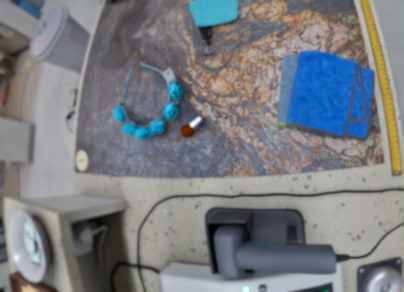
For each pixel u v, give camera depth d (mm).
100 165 336
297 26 407
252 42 397
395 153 359
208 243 248
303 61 353
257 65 387
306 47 397
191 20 408
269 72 385
